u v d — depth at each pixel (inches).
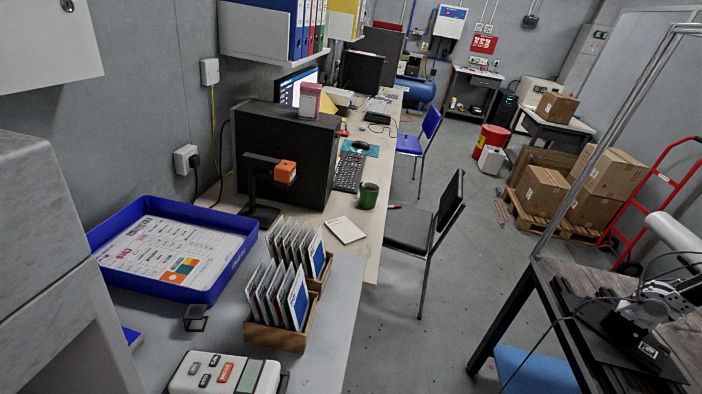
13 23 18.92
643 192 99.48
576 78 197.95
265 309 22.44
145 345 22.27
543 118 130.10
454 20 193.08
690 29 28.90
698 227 80.64
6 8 18.44
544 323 75.12
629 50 120.12
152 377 20.59
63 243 7.32
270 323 23.23
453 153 164.02
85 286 8.19
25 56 19.89
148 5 32.34
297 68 82.80
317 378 22.14
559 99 123.12
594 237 105.64
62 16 21.47
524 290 48.39
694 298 27.72
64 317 7.78
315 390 21.44
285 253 26.23
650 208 95.70
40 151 6.38
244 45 45.43
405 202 113.64
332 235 45.16
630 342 31.94
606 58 132.72
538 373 53.63
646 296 30.43
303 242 26.30
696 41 93.05
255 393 18.28
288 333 22.33
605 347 32.13
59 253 7.27
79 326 8.29
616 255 99.43
